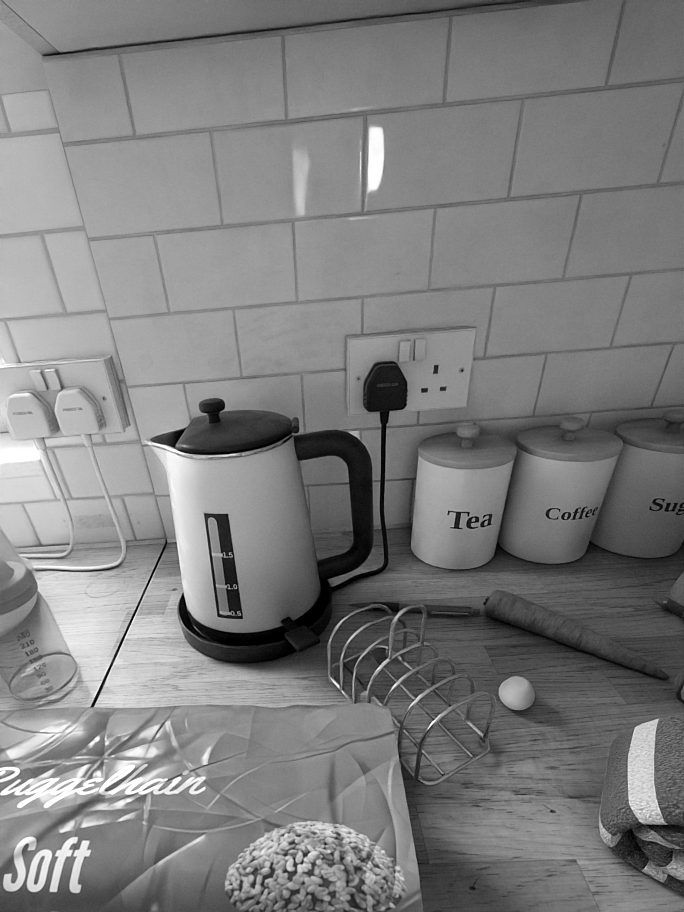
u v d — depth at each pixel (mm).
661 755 289
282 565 447
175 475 418
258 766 242
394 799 223
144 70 428
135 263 513
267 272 517
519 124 448
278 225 493
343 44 418
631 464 543
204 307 537
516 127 449
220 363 571
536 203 482
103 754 255
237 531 418
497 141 455
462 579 576
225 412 455
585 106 441
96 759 253
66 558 696
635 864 295
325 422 612
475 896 294
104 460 648
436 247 504
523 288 525
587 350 562
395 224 493
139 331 551
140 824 221
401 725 345
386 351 532
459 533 563
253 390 589
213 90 436
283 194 479
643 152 459
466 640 486
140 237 500
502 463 516
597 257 508
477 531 560
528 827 327
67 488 674
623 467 553
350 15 403
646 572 560
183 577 487
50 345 564
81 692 466
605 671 438
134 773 244
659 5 405
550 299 531
